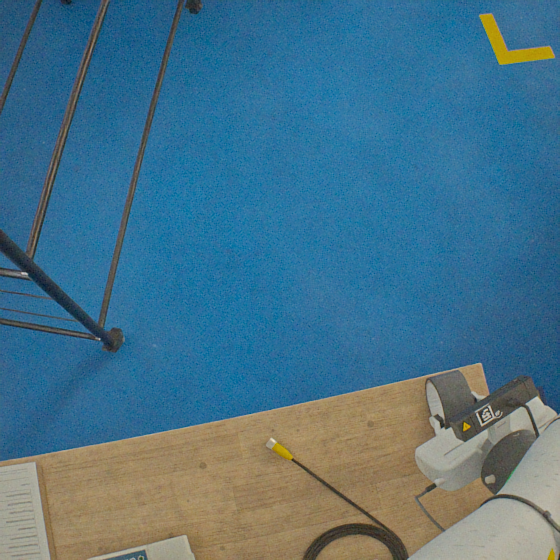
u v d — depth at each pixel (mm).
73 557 1055
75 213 2186
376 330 2088
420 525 1077
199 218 2184
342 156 2250
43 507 1074
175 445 1110
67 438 1986
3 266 2134
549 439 714
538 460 688
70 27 2392
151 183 2217
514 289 2129
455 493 1092
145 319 2091
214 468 1101
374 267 2144
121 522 1073
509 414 910
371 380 2046
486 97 2322
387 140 2268
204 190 2211
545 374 2053
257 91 2316
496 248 2166
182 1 2170
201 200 2201
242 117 2287
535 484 654
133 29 2388
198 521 1076
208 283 2125
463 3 2438
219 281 2127
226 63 2347
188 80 2327
